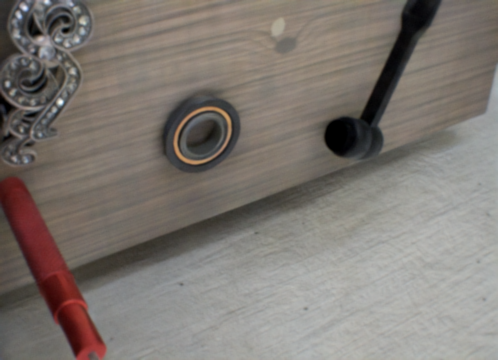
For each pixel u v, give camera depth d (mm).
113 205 269
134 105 248
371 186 364
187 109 253
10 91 197
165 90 252
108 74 234
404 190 361
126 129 252
